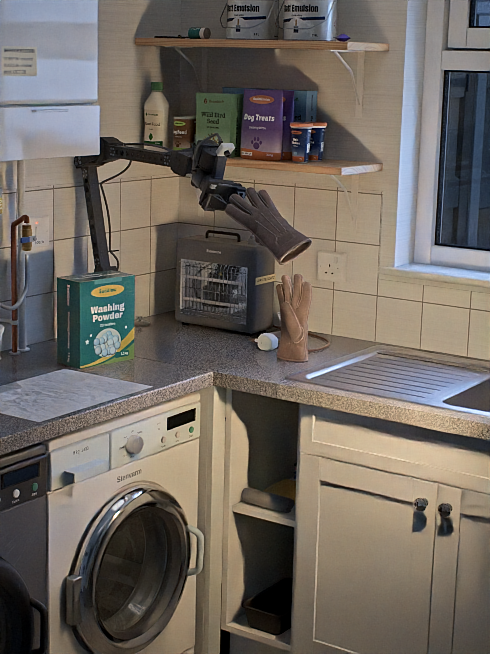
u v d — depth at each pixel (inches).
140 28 155.86
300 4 142.68
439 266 151.52
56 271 149.02
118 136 155.20
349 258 153.36
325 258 153.80
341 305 154.97
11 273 140.28
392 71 146.74
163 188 163.40
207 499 140.05
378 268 151.39
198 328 157.98
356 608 133.37
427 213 152.21
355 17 148.33
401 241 150.98
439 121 150.06
